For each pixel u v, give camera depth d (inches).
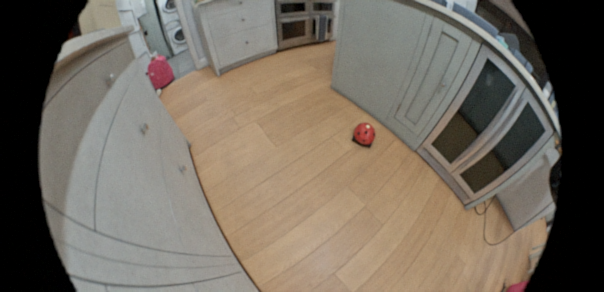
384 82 34.51
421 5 14.56
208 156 37.39
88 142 4.01
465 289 13.87
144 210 8.81
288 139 39.92
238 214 29.59
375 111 42.51
